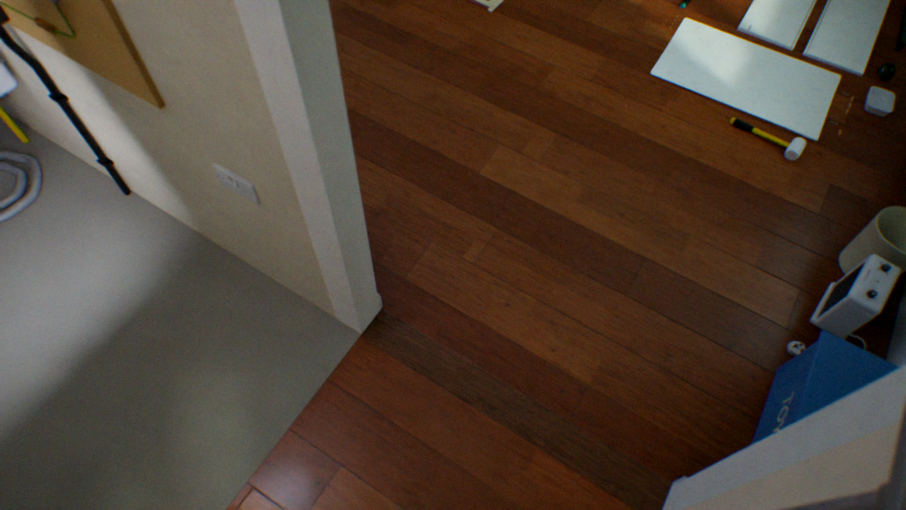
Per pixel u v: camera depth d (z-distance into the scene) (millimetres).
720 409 1931
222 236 2098
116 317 2047
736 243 2277
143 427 1852
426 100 2640
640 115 2626
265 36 1019
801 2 3065
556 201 2362
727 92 2711
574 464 1824
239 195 1685
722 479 1413
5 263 2147
